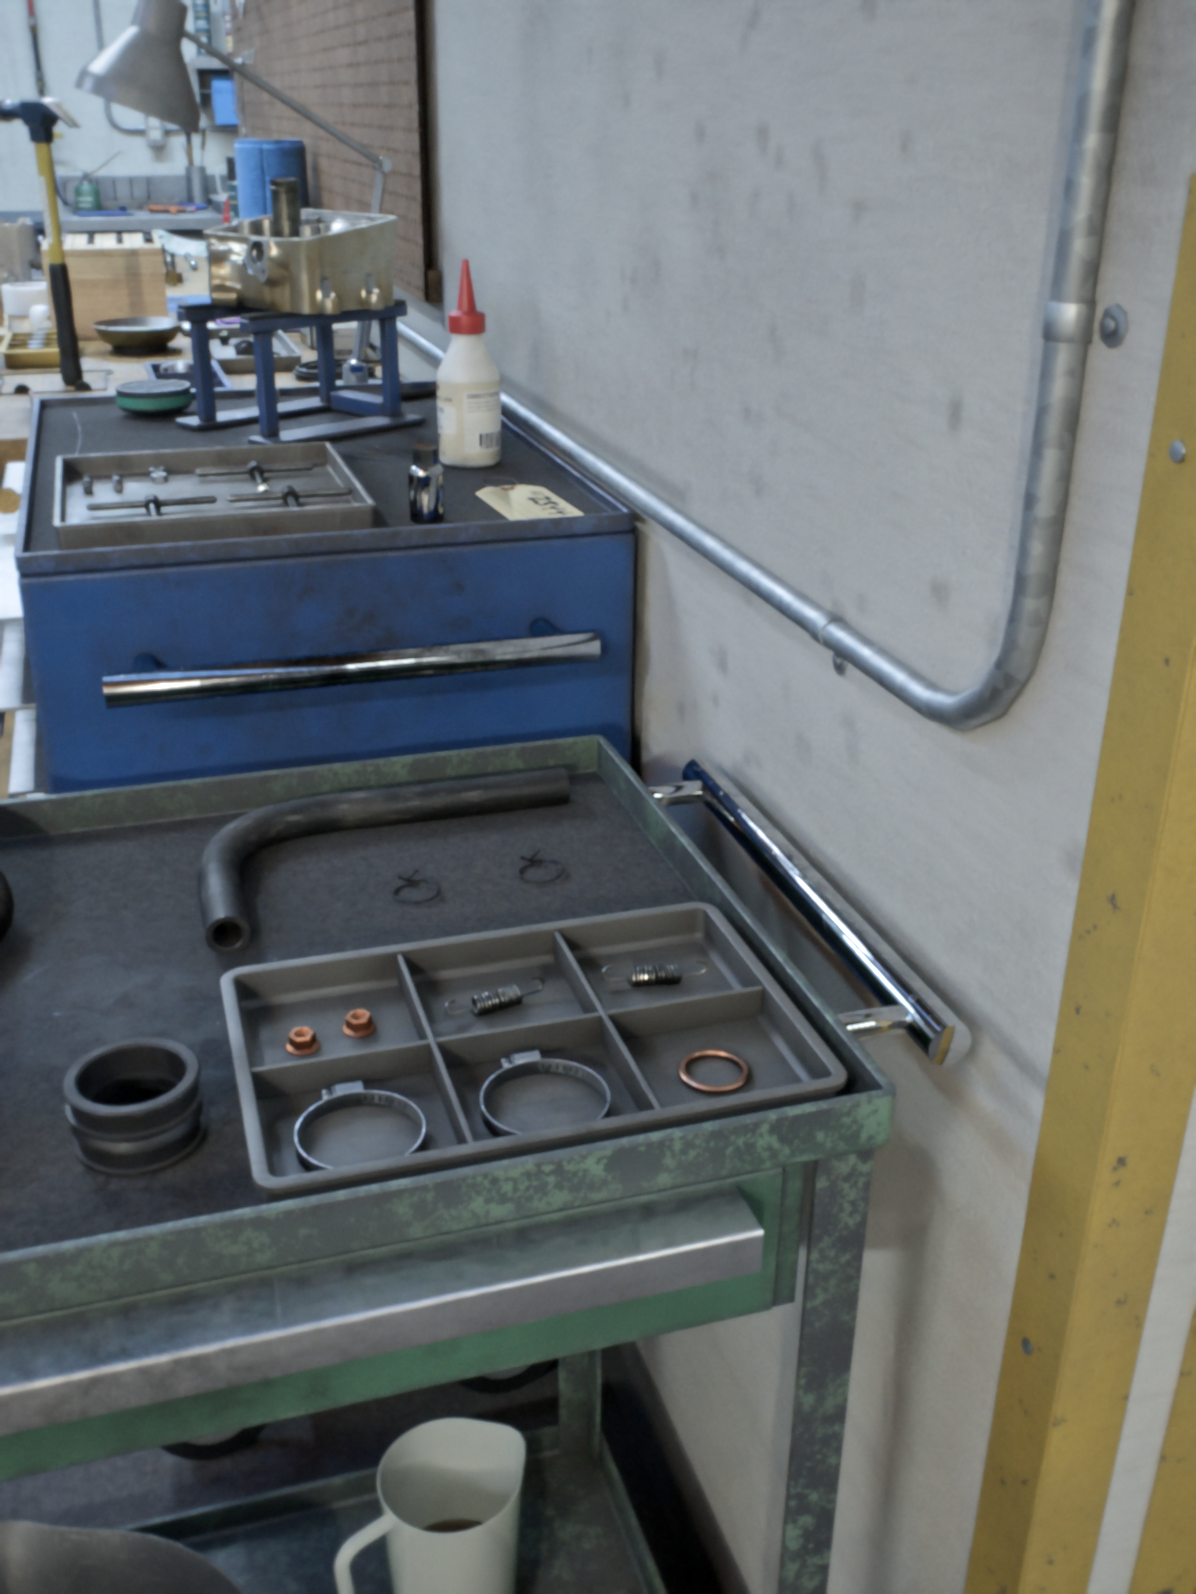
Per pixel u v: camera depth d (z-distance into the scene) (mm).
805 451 919
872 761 882
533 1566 1270
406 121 1807
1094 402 643
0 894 867
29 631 1085
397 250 1953
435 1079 742
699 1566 1404
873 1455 999
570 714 1241
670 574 1175
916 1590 958
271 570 1120
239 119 3648
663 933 870
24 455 1686
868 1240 967
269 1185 643
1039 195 663
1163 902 650
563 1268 654
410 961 827
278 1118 718
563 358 1380
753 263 959
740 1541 1292
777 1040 781
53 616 1086
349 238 1408
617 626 1222
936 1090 854
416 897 927
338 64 2216
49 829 1002
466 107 1612
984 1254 823
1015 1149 779
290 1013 801
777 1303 755
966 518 752
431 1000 814
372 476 1334
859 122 807
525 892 934
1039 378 650
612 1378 1621
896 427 809
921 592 804
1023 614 685
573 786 1079
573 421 1373
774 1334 1152
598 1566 1271
